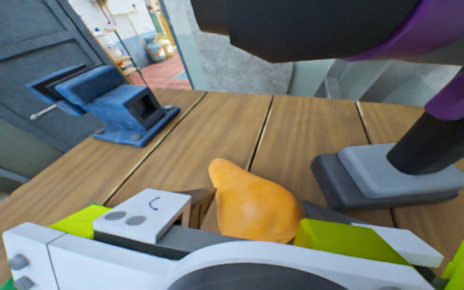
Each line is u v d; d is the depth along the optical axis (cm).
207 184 19.2
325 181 15.7
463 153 9.4
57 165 23.6
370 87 34.5
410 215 14.6
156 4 466.6
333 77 69.8
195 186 19.1
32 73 97.5
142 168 21.8
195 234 5.4
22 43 89.0
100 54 136.3
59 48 107.6
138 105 25.0
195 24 84.3
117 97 22.2
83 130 133.4
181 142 25.0
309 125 25.3
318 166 16.8
